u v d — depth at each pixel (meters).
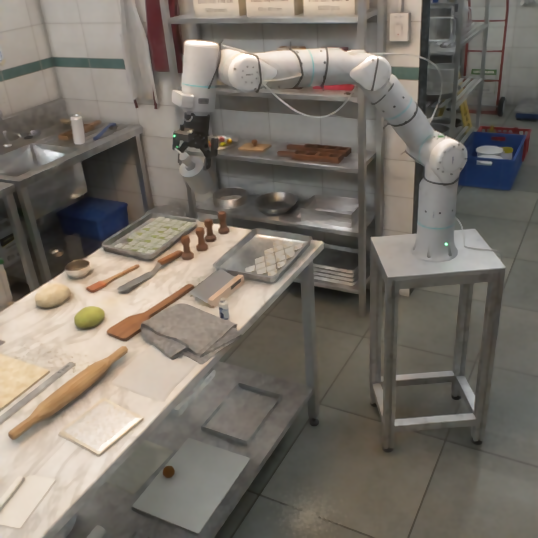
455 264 2.129
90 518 2.029
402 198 3.214
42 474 1.361
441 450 2.466
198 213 3.917
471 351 3.005
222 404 2.462
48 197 3.343
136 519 2.012
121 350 1.693
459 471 2.367
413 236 2.337
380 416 2.493
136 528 1.967
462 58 6.704
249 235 2.286
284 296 3.573
